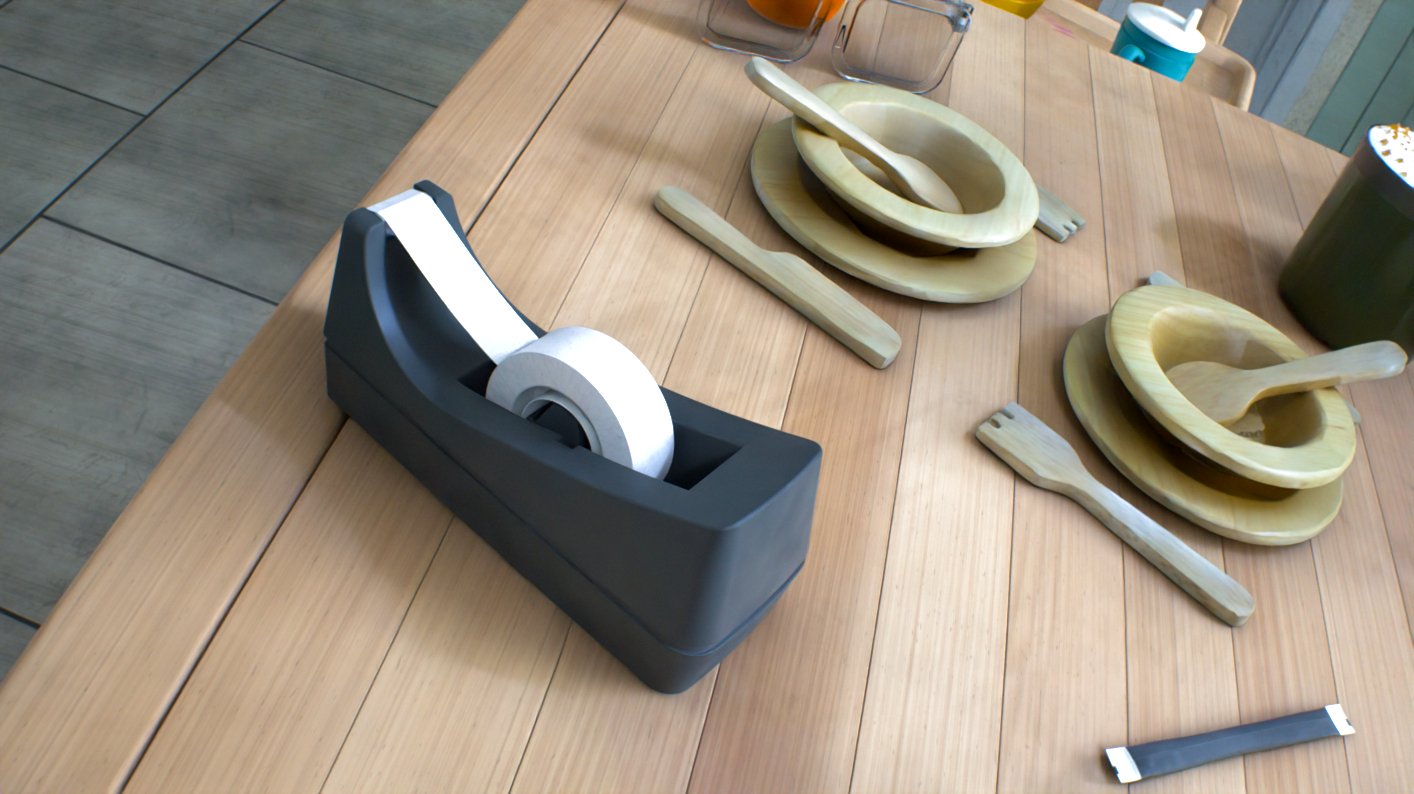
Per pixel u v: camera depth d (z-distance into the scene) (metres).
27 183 1.808
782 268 0.530
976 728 0.395
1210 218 0.699
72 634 0.328
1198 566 0.470
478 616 0.374
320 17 2.365
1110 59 0.826
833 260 0.541
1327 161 0.820
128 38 2.148
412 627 0.364
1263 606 0.475
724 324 0.504
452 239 0.397
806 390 0.490
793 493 0.357
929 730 0.389
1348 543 0.519
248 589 0.356
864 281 0.553
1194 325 0.550
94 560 0.347
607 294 0.498
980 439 0.493
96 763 0.304
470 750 0.341
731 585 0.349
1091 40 1.267
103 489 1.468
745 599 0.360
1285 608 0.477
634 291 0.504
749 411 0.472
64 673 0.319
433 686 0.352
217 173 1.948
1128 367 0.500
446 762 0.336
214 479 0.380
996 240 0.542
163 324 1.689
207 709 0.326
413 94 2.256
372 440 0.411
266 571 0.363
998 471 0.487
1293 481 0.480
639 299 0.501
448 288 0.388
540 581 0.383
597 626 0.374
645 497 0.350
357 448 0.406
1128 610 0.452
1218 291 0.641
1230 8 1.538
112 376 1.597
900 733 0.386
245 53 2.210
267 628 0.349
